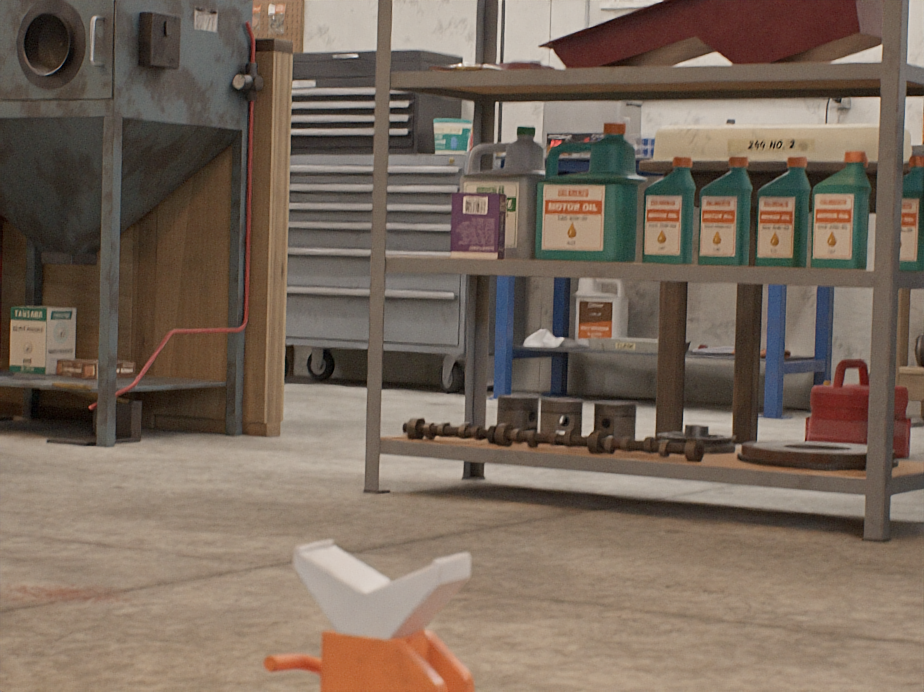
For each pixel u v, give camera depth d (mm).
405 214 8460
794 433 6960
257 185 6219
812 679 2800
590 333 8332
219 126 6098
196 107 6008
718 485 5239
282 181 6241
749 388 6429
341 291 8585
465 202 4764
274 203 6213
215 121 6082
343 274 8615
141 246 6442
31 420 6579
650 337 8481
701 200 4768
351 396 8137
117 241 5756
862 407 5981
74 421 6589
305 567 1535
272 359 6239
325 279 8661
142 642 2922
